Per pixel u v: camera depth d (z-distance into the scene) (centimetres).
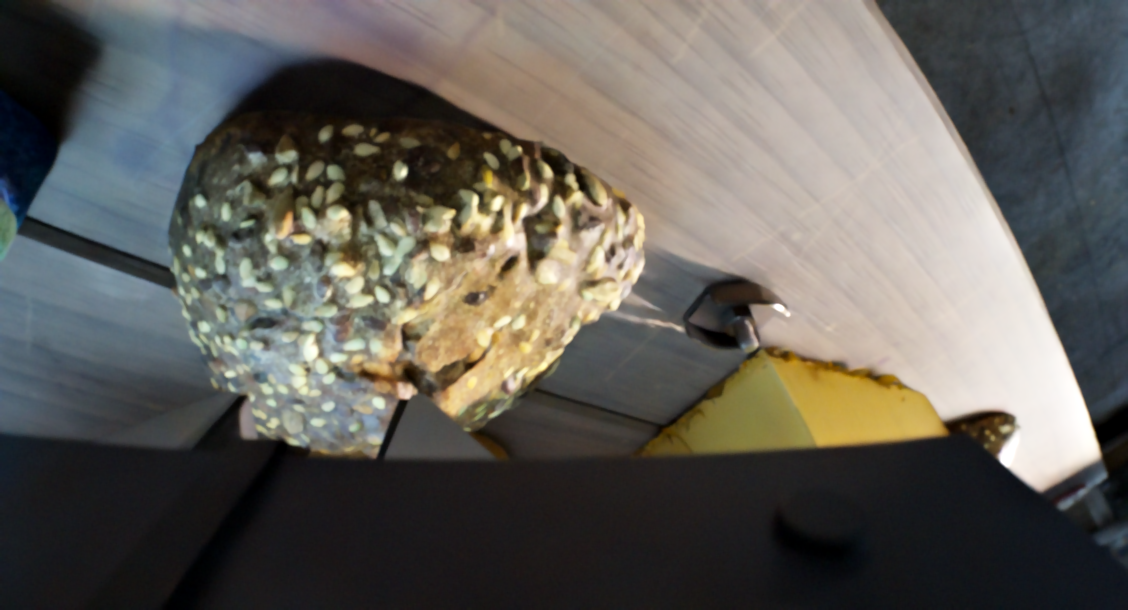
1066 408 40.2
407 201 11.2
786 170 15.9
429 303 12.0
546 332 14.3
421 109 12.7
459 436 8.1
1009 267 21.9
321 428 13.9
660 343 21.1
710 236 17.4
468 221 11.6
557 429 24.5
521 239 12.5
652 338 20.8
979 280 22.2
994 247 20.6
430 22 11.2
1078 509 176.3
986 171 137.4
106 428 19.3
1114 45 109.5
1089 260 184.0
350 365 12.4
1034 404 36.8
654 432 26.6
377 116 12.6
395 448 7.6
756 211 16.9
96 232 13.0
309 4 10.4
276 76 11.3
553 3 11.3
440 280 11.8
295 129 10.9
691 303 19.7
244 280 11.0
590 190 13.1
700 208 16.4
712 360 22.6
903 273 20.7
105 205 12.5
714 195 16.2
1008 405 35.2
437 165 11.5
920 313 23.2
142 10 9.5
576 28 11.8
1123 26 105.3
